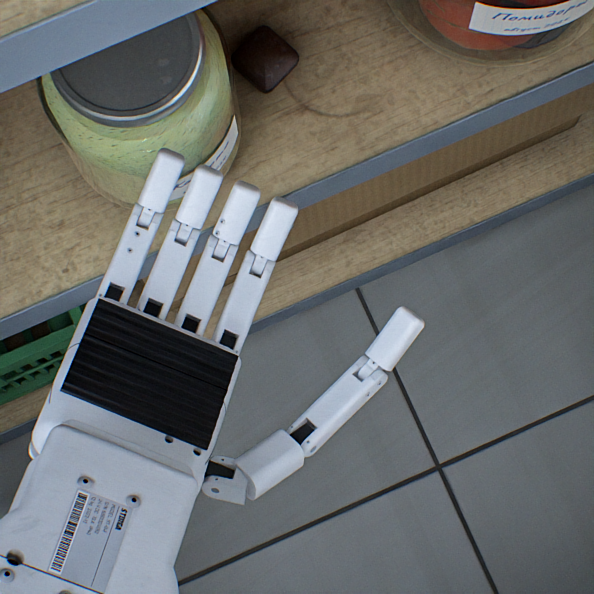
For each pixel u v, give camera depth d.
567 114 1.211
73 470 0.646
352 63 0.976
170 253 0.776
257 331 1.377
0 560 0.611
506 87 0.973
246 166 0.966
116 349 0.738
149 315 0.761
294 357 1.450
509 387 1.444
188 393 0.738
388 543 1.421
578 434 1.436
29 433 1.441
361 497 1.428
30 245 0.959
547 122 1.208
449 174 1.219
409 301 1.459
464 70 0.975
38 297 0.953
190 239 0.779
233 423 1.441
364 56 0.977
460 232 1.344
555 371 1.446
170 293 0.774
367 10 0.982
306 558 1.419
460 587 1.414
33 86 0.976
